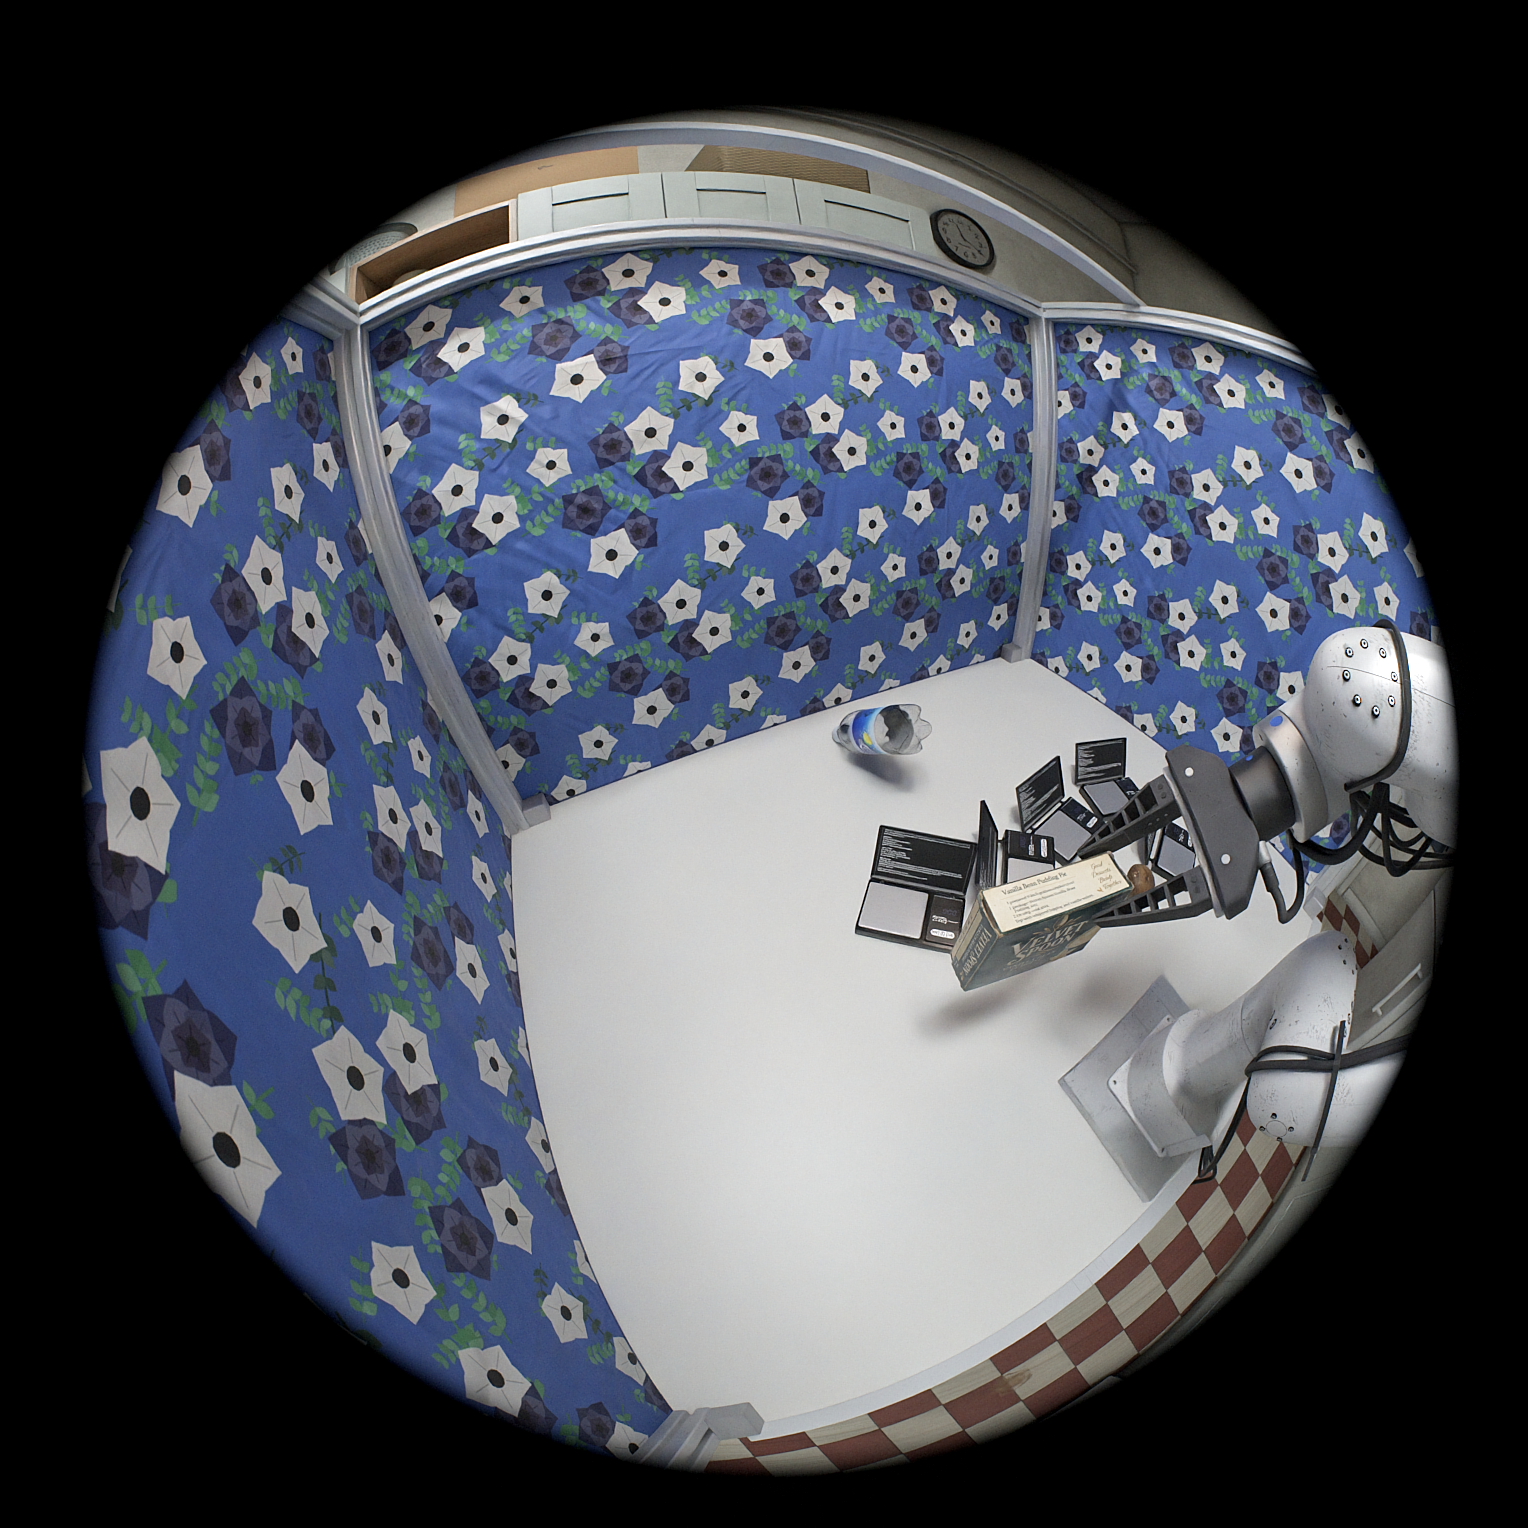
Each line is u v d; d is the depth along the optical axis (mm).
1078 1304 391
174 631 71
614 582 574
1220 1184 465
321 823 225
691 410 457
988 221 510
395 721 389
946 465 638
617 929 556
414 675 462
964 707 851
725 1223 291
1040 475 690
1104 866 243
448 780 505
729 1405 113
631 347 366
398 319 181
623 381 396
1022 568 855
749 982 492
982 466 659
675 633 663
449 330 238
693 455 502
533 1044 437
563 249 203
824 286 366
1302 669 348
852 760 760
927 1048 410
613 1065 421
